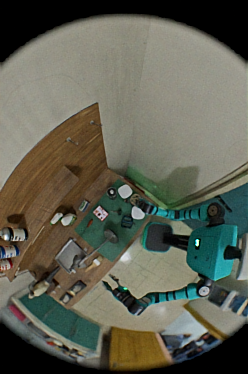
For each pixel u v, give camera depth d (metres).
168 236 1.221
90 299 1.169
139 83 0.476
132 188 0.953
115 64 0.255
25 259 0.540
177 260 1.481
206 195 0.851
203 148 0.606
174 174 1.066
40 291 0.406
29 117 0.203
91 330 0.668
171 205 1.628
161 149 0.919
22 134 0.220
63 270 0.677
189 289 0.340
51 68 0.116
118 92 0.439
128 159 1.435
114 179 0.971
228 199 0.657
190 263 0.473
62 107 0.286
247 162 0.369
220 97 0.250
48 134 0.311
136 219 0.865
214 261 0.303
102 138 0.636
